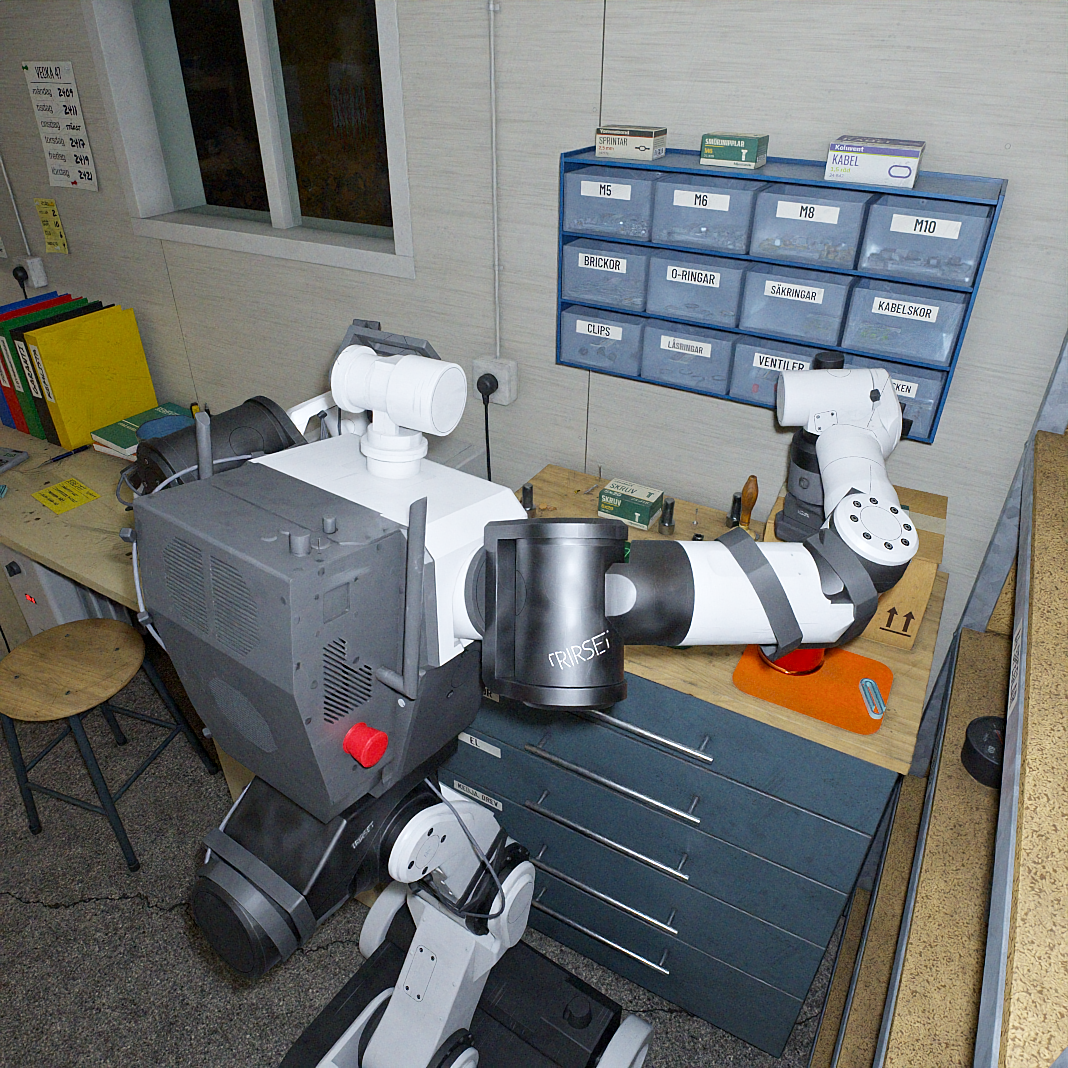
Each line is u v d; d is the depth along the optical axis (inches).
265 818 30.95
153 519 24.61
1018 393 44.36
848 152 38.31
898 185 38.00
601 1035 52.40
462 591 25.83
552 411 61.64
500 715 52.50
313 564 22.31
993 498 47.84
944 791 38.91
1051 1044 16.07
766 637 25.92
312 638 22.90
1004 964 18.23
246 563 22.33
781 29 41.70
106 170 74.57
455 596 26.01
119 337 80.04
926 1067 28.12
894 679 42.45
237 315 74.85
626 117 48.12
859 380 34.10
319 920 30.51
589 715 47.95
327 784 25.74
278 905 29.22
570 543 23.76
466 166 55.23
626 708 45.99
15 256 89.71
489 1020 54.75
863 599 25.26
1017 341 43.14
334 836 29.67
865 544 26.05
